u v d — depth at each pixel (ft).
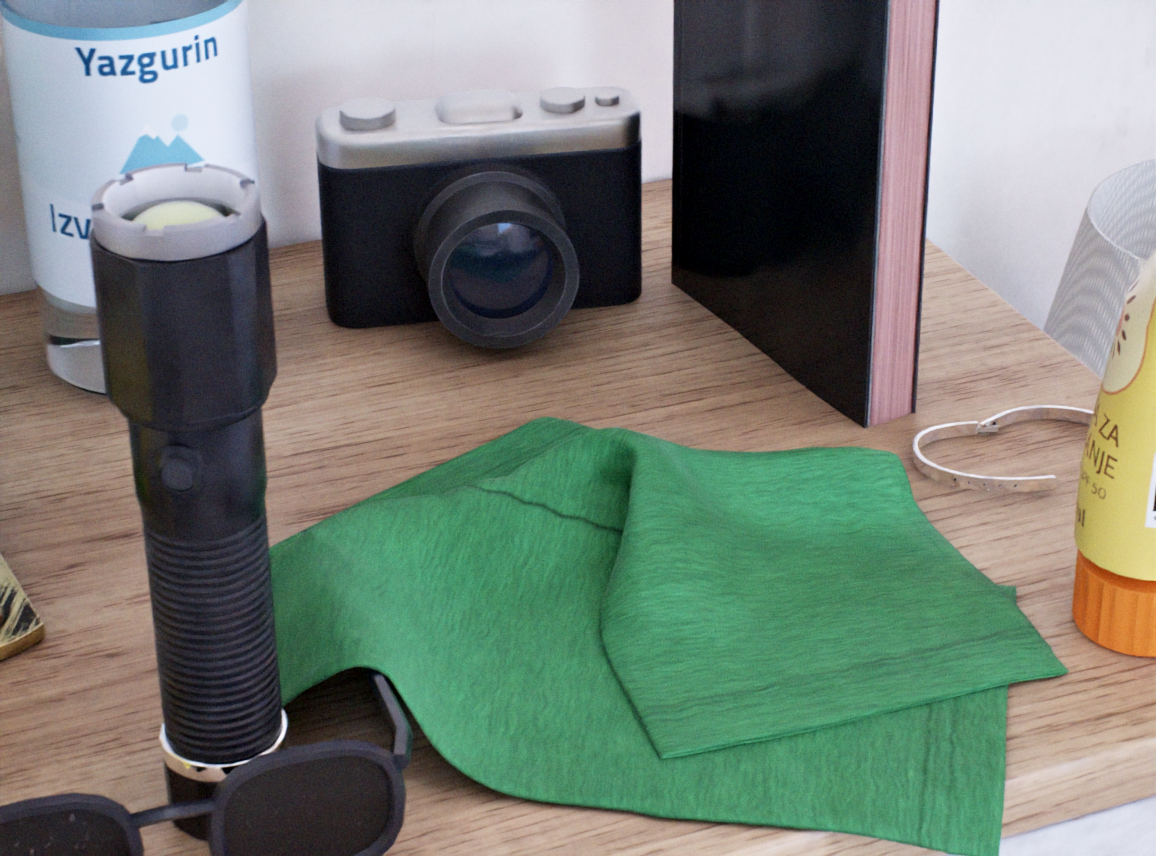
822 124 3.046
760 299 3.285
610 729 2.586
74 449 3.107
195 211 2.191
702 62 3.274
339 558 2.681
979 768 2.527
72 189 3.065
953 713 2.608
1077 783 2.557
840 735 2.577
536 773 2.522
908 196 3.017
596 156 3.322
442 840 2.447
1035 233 4.135
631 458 2.852
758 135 3.191
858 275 3.061
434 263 3.199
